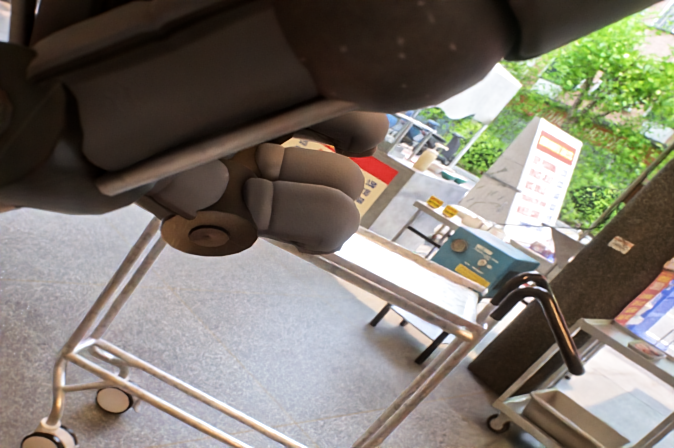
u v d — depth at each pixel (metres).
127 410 1.752
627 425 3.659
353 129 0.102
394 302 1.332
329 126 0.102
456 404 2.866
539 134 5.772
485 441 2.648
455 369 3.267
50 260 2.427
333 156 0.098
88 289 2.351
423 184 4.301
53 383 1.503
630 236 2.982
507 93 9.075
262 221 0.082
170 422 1.846
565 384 3.856
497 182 5.868
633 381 4.647
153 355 2.134
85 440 1.627
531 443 2.835
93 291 2.354
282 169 0.095
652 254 2.911
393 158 4.280
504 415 2.720
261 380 2.297
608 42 13.950
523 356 3.188
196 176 0.076
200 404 1.994
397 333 3.379
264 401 2.176
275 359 2.495
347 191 0.097
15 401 1.644
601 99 16.067
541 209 6.206
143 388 1.940
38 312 2.067
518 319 3.244
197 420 1.507
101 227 2.936
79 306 2.213
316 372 2.547
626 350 2.466
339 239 0.086
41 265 2.361
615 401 3.989
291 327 2.844
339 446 2.124
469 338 1.320
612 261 3.011
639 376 4.868
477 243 3.035
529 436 2.897
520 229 5.987
